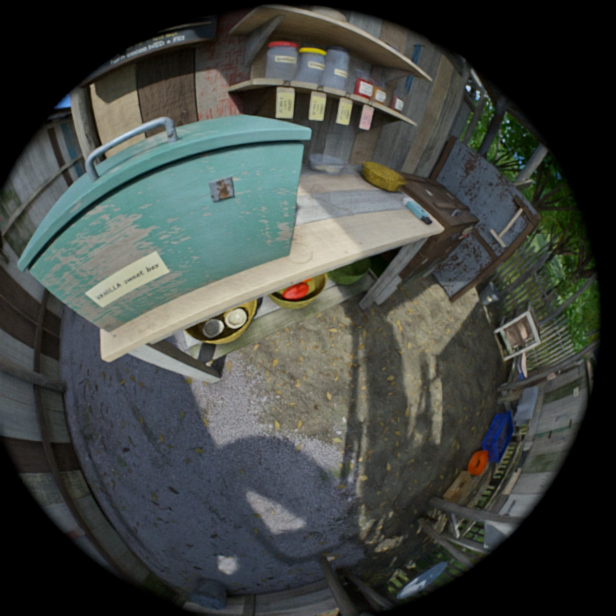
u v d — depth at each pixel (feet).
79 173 3.496
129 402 2.916
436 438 3.045
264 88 0.836
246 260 1.176
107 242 0.538
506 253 2.447
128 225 0.555
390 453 2.951
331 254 1.403
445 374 3.811
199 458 2.687
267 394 3.413
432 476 2.525
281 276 1.263
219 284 1.195
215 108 1.172
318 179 2.049
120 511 1.385
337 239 1.494
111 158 0.549
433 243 2.456
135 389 3.077
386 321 4.355
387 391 3.581
